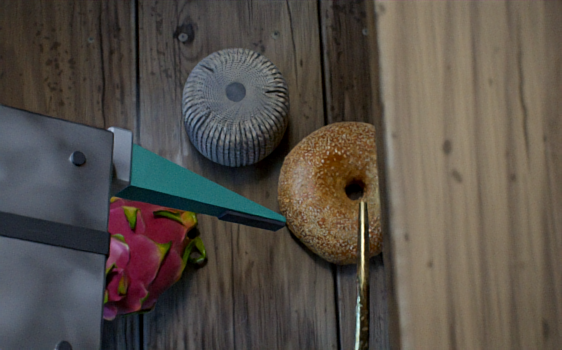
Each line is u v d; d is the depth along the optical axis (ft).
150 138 2.734
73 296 1.440
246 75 2.534
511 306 0.931
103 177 1.521
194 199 1.678
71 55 2.779
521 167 0.962
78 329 1.429
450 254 0.940
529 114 0.975
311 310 2.641
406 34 0.989
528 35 0.994
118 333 2.608
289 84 2.784
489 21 0.996
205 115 2.508
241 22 2.821
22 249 1.424
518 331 0.925
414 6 0.997
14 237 1.424
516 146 0.967
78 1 2.817
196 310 2.631
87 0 2.818
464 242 0.943
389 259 0.964
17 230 1.426
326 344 2.622
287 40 2.814
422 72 0.981
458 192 0.954
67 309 1.430
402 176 0.956
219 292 2.644
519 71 0.985
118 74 2.771
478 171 0.960
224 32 2.813
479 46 0.989
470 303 0.930
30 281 1.416
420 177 0.956
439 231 0.945
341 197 2.591
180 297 2.637
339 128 2.626
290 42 2.813
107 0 2.821
